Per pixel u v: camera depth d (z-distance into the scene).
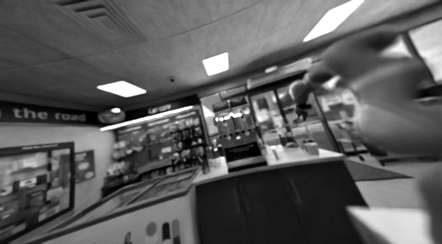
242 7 1.558
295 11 1.870
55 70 1.949
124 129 3.414
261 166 0.920
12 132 2.175
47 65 1.852
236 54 2.361
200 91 3.368
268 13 1.746
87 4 1.258
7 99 2.230
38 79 2.080
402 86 0.435
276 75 2.883
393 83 0.447
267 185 0.917
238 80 3.266
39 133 2.373
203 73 2.710
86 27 1.430
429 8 2.960
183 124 2.991
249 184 0.931
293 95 0.981
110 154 3.224
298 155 1.004
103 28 1.461
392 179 1.892
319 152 0.990
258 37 2.105
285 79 3.115
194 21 1.553
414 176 1.911
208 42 1.900
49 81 2.149
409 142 0.396
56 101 2.658
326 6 1.990
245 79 3.244
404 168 2.114
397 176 1.921
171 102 3.416
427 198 0.430
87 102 2.982
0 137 2.090
